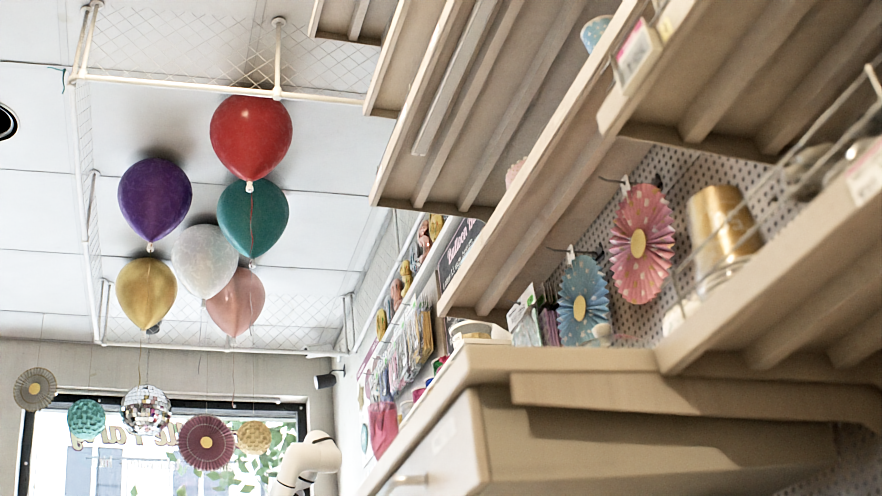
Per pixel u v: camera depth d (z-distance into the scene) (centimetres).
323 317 428.0
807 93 91.6
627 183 144.6
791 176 80.2
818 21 83.4
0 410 394.3
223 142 265.2
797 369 83.6
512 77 172.4
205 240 329.1
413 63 206.1
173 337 431.4
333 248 372.0
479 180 198.9
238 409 445.6
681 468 77.8
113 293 385.8
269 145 266.5
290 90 281.6
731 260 77.2
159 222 289.2
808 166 79.1
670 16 80.4
